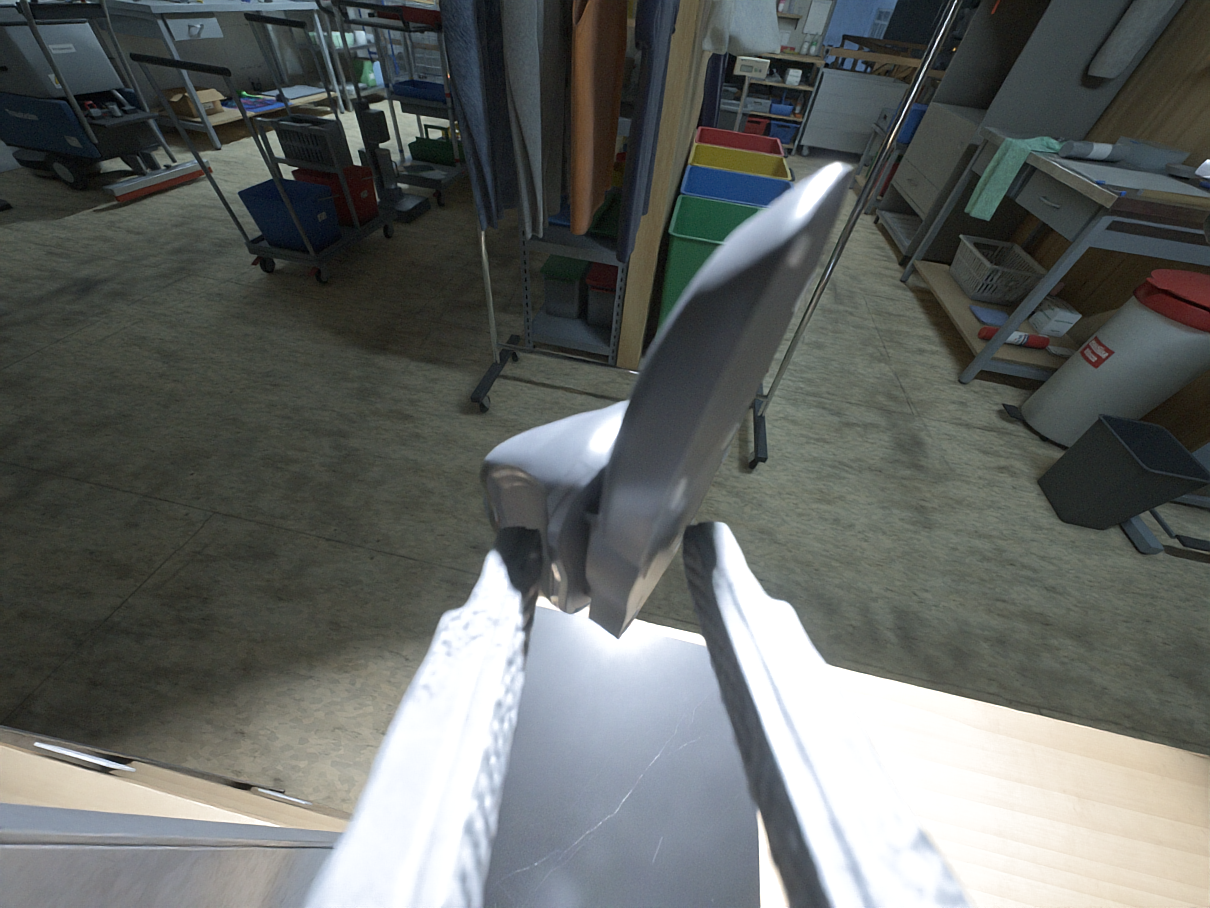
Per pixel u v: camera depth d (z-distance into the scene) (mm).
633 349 1967
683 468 65
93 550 1257
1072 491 1641
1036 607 1409
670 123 1355
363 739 1014
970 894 270
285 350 1945
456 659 74
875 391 2141
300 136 2199
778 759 58
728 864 267
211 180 2009
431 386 1870
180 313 2060
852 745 59
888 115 3931
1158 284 1560
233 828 209
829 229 73
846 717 63
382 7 2427
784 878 55
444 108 3027
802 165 5069
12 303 1996
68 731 975
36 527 1288
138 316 2015
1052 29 2311
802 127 5133
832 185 53
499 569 99
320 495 1451
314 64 5053
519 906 248
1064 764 323
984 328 2243
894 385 2191
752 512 1566
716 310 53
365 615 1203
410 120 4844
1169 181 1845
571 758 297
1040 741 332
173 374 1777
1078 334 2365
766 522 1542
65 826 125
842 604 1355
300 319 2114
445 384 1887
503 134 1165
